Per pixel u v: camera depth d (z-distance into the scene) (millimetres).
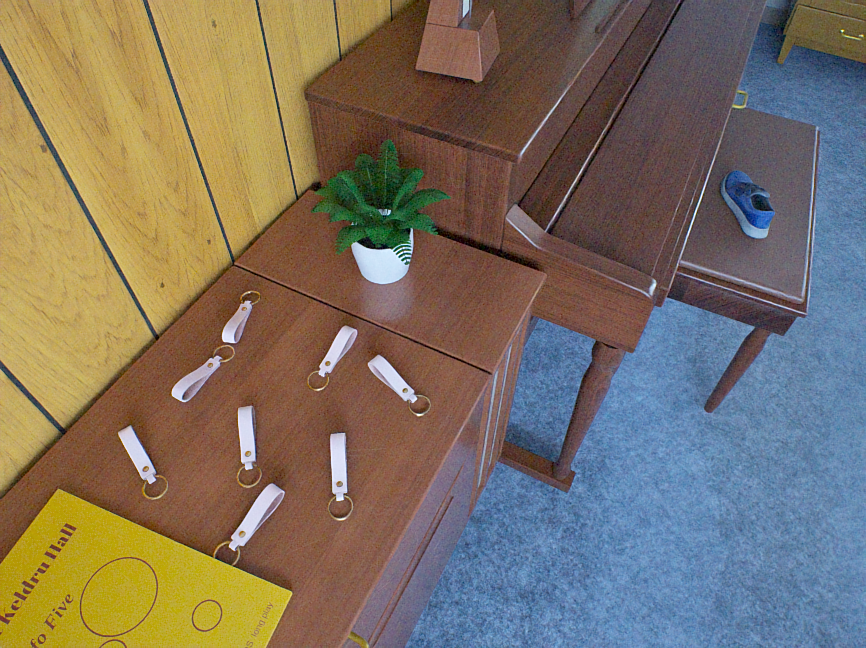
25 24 533
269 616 602
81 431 741
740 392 1657
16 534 656
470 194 917
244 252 969
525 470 1451
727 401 1638
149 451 725
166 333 841
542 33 1043
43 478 700
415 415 761
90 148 646
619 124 1205
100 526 658
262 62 842
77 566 629
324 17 928
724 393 1527
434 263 932
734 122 1628
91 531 654
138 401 770
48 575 622
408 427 750
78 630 589
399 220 833
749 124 1623
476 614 1290
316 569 639
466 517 1209
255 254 943
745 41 1454
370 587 628
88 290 714
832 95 2692
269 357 816
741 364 1425
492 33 937
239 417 732
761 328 1307
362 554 649
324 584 629
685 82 1318
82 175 649
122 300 769
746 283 1249
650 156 1137
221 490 694
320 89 917
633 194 1063
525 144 828
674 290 1340
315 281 907
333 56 988
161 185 759
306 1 876
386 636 842
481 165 867
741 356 1412
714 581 1333
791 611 1289
